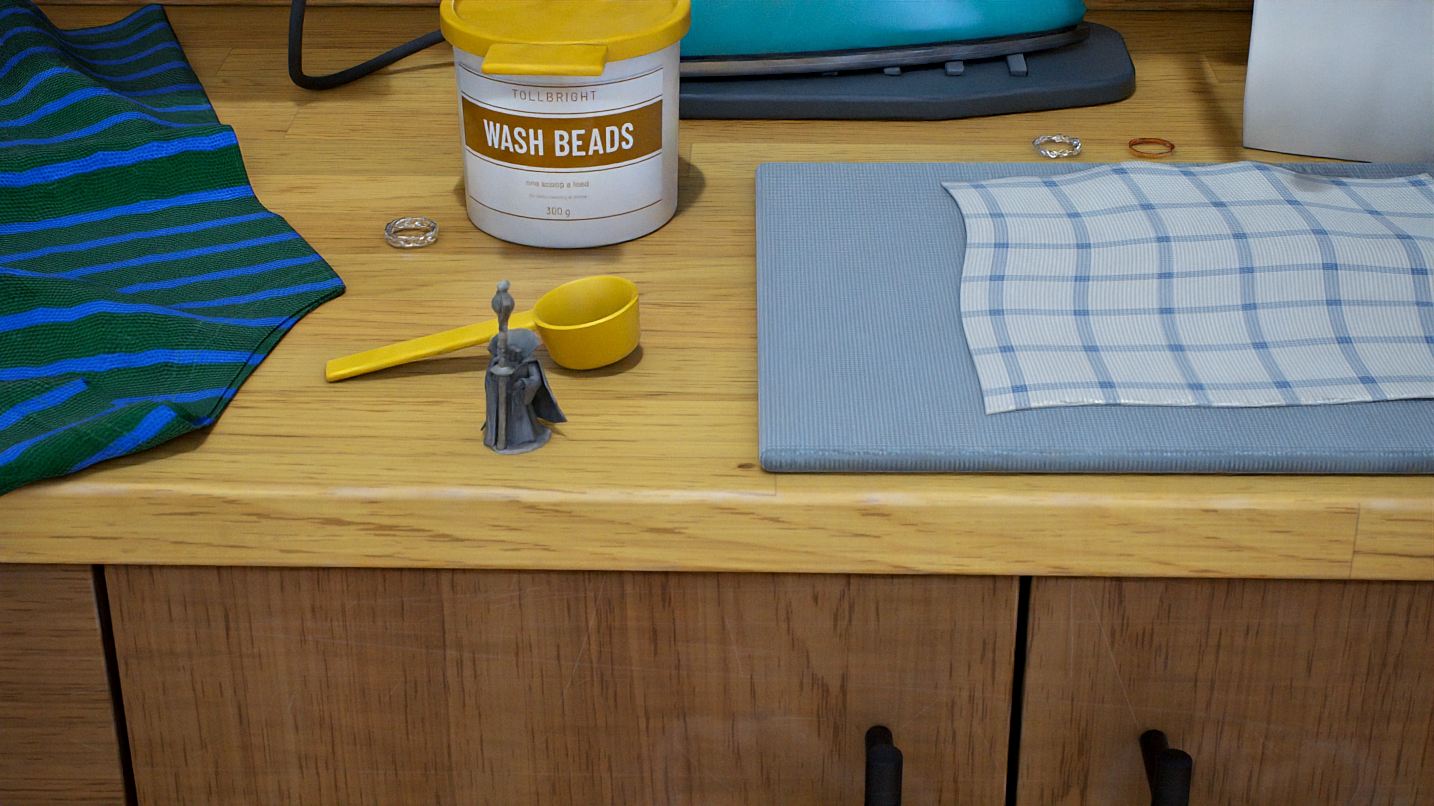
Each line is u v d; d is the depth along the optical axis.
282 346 0.828
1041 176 0.936
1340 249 0.871
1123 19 1.148
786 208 0.915
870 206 0.916
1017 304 0.832
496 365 0.746
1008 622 0.777
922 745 0.800
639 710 0.797
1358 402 0.766
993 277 0.852
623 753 0.806
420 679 0.794
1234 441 0.744
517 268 0.887
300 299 0.856
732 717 0.798
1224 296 0.838
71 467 0.740
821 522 0.737
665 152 0.907
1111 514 0.732
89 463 0.744
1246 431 0.750
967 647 0.782
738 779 0.809
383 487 0.739
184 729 0.807
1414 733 0.792
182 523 0.744
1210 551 0.737
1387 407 0.764
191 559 0.750
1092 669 0.784
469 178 0.913
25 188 0.924
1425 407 0.764
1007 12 1.048
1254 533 0.734
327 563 0.750
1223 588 0.768
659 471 0.746
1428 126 0.963
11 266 0.883
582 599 0.777
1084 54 1.066
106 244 0.901
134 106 1.012
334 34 1.133
